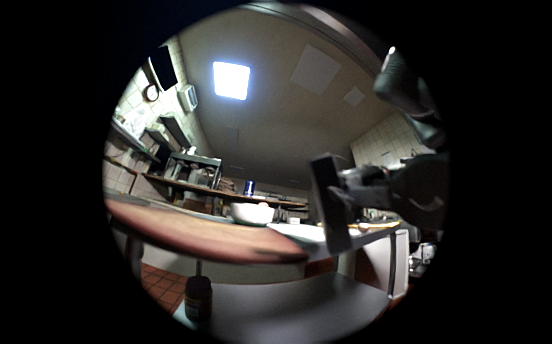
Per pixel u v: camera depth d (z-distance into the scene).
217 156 3.750
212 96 1.544
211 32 0.590
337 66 0.949
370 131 1.885
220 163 1.379
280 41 0.785
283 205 1.677
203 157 1.308
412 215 0.053
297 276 1.143
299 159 3.567
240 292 0.426
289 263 0.104
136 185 0.761
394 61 0.063
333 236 0.100
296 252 0.125
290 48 0.862
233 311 0.274
